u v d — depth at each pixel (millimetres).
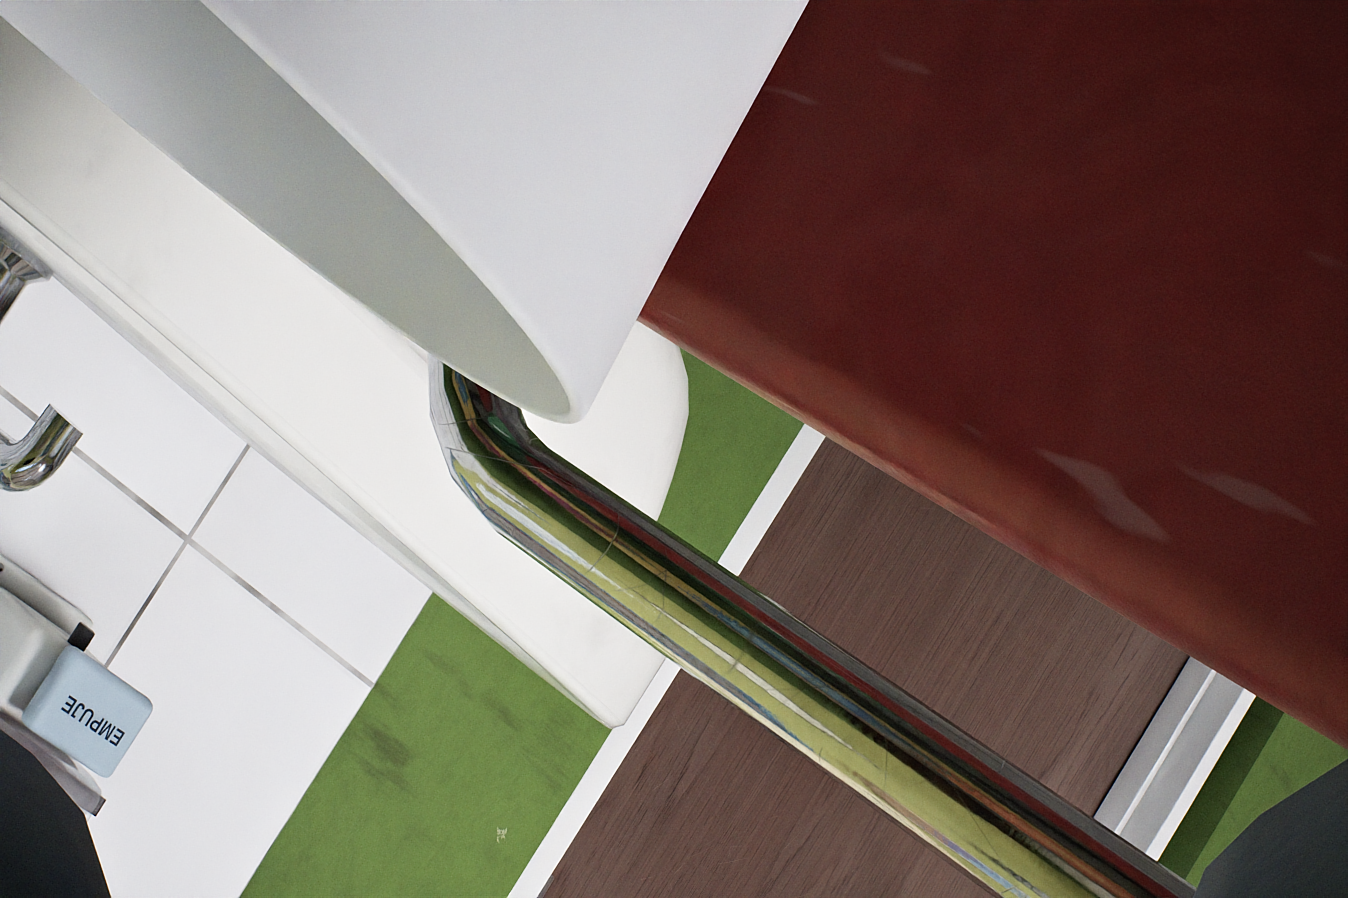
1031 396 515
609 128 119
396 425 1021
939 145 550
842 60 572
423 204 111
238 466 1525
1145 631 2526
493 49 112
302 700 1630
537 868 1899
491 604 1096
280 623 1594
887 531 2166
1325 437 471
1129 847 495
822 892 2294
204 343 956
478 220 114
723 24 124
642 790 2061
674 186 128
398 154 110
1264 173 500
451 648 1719
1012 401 518
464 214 113
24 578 1434
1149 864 489
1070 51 538
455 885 1808
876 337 543
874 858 2333
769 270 565
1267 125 503
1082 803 2561
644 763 2050
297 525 1575
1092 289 515
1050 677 2432
